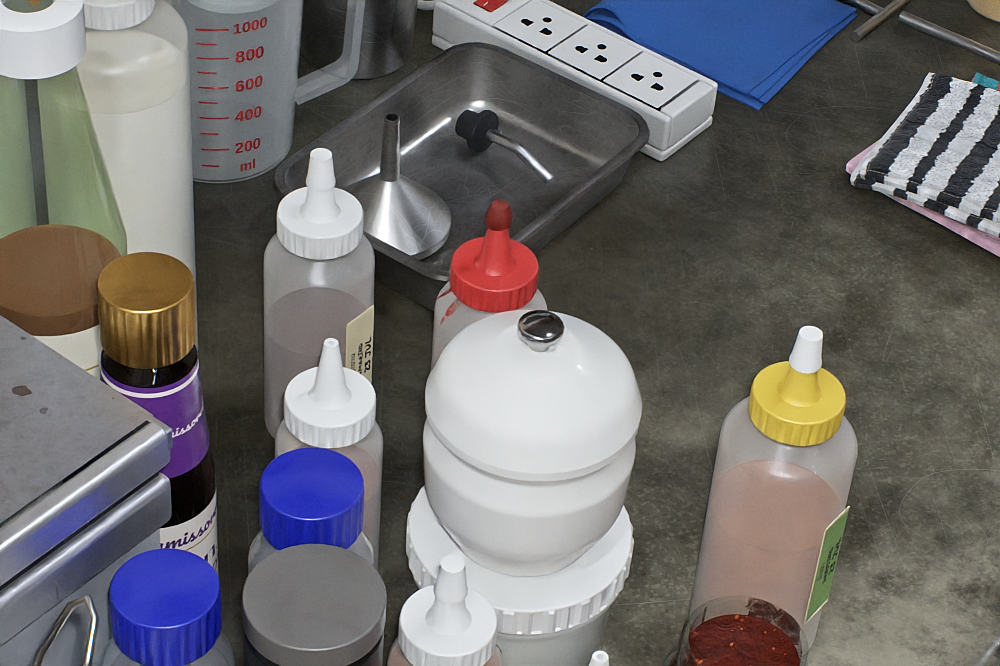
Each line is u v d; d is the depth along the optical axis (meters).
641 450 1.317
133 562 1.004
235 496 1.269
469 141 1.503
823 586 1.175
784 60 1.613
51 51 1.052
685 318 1.408
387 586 1.226
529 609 1.116
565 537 1.094
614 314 1.406
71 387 1.024
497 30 1.568
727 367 1.376
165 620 0.980
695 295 1.425
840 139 1.559
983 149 1.501
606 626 1.215
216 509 1.137
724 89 1.592
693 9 1.655
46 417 1.009
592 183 1.431
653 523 1.274
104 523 1.005
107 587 1.049
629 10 1.628
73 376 1.030
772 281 1.440
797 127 1.566
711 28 1.641
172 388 1.058
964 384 1.378
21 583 0.976
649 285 1.429
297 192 1.229
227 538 1.245
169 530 1.107
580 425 1.059
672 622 1.220
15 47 1.046
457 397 1.069
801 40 1.633
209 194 1.470
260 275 1.413
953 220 1.475
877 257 1.465
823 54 1.635
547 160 1.518
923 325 1.417
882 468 1.319
